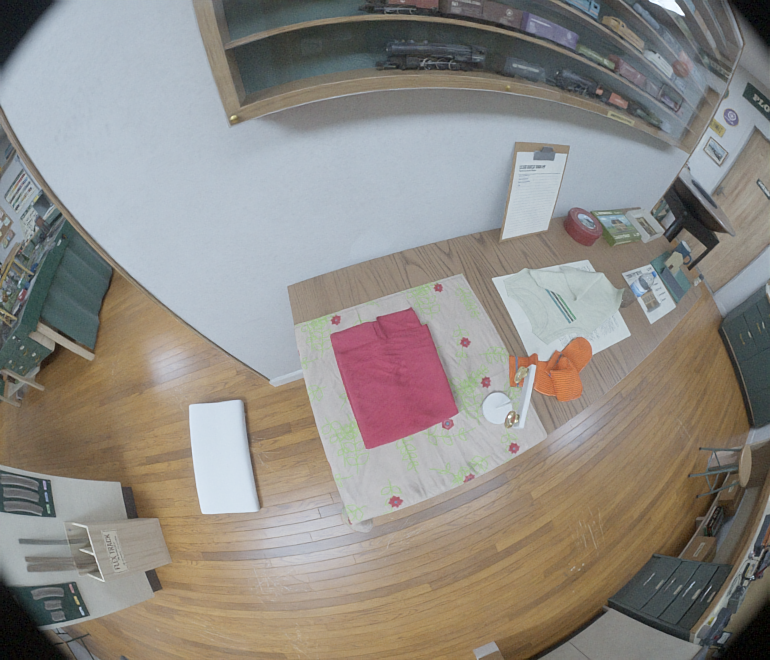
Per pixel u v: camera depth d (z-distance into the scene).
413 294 0.663
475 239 0.753
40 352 0.772
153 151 0.252
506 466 1.122
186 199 0.361
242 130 0.311
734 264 1.241
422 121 0.413
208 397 1.261
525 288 0.672
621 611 0.470
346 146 0.417
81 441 0.986
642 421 1.154
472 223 0.747
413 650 0.637
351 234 0.628
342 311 0.641
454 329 0.620
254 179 0.401
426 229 0.707
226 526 0.943
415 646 0.653
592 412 1.216
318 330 0.618
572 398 0.527
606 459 1.082
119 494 0.803
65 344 1.004
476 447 0.499
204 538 0.887
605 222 0.789
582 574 0.770
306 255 0.632
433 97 0.369
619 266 0.733
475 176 0.581
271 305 0.747
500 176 0.601
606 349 0.592
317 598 0.800
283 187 0.444
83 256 1.270
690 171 1.355
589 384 0.551
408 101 0.367
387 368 0.565
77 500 0.469
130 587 0.427
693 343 1.384
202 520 0.937
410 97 0.360
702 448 0.936
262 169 0.391
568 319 0.630
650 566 0.621
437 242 0.744
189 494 0.996
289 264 0.635
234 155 0.342
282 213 0.496
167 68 0.156
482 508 1.033
